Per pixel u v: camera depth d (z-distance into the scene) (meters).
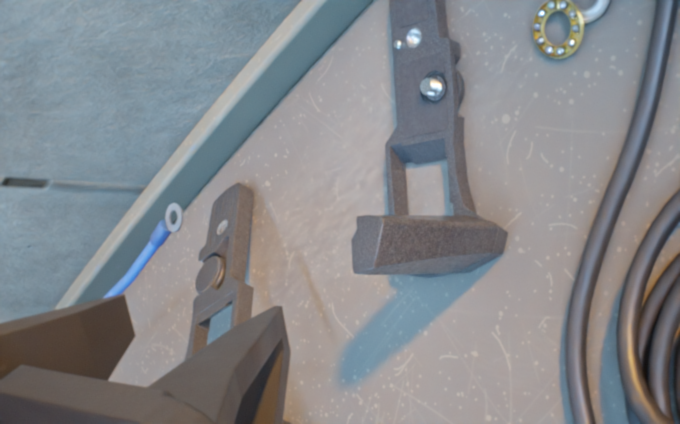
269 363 0.153
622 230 0.260
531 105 0.286
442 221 0.267
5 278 0.528
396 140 0.317
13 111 0.395
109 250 0.434
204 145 0.384
